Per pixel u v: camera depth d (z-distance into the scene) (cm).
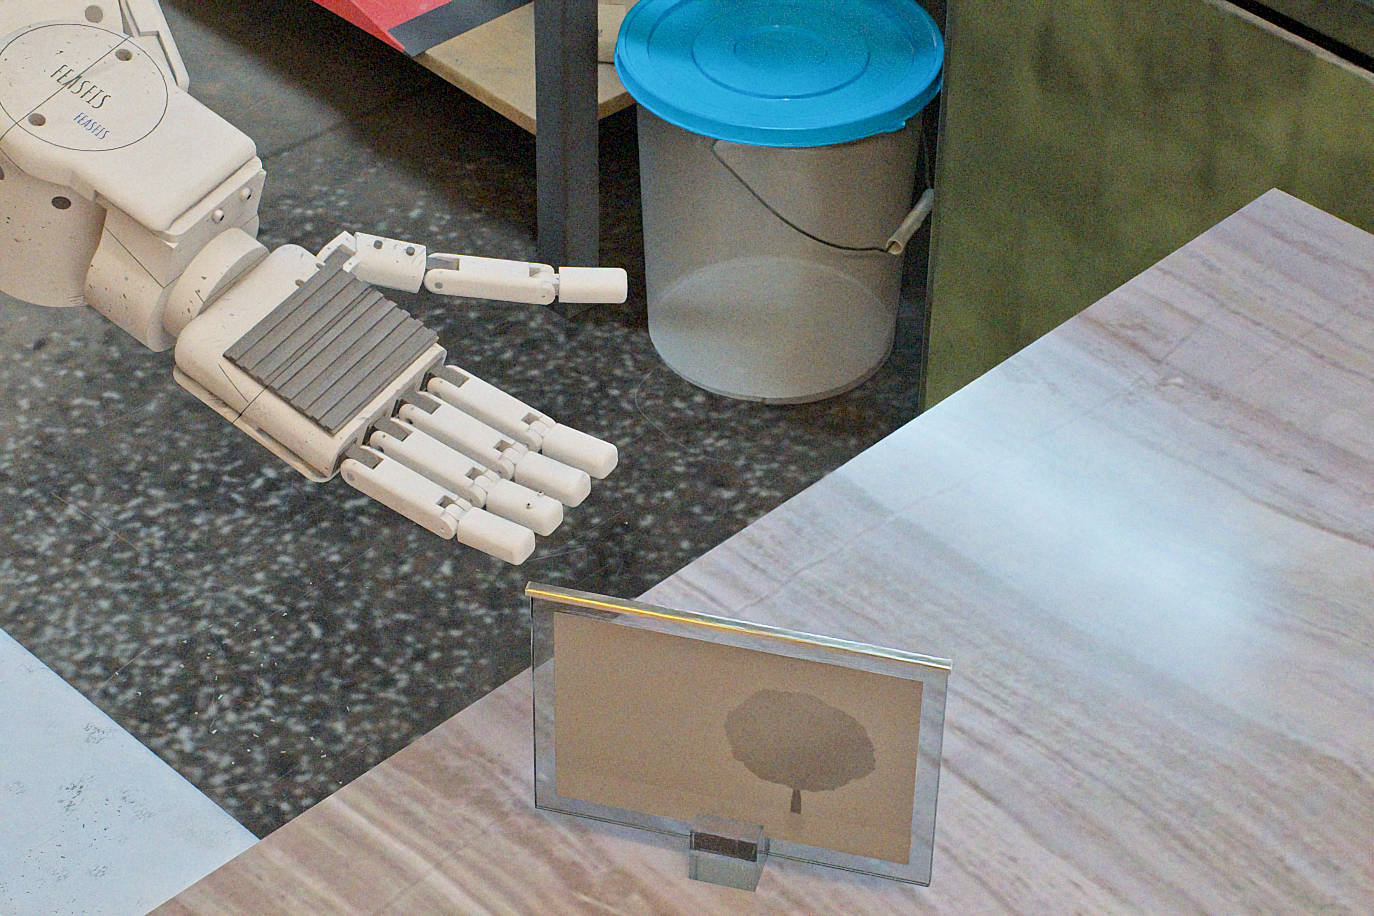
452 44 292.0
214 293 131.9
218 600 258.0
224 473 270.9
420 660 252.7
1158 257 226.6
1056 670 146.8
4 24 135.3
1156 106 220.6
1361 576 152.4
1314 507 156.4
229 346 130.7
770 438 275.9
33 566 261.0
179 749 244.3
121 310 132.2
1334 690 146.0
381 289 292.5
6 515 266.1
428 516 128.6
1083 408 162.5
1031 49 227.6
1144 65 219.8
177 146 130.6
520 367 283.4
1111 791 140.6
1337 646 148.4
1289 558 153.3
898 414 278.8
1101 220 229.5
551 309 290.4
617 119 316.0
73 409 277.6
